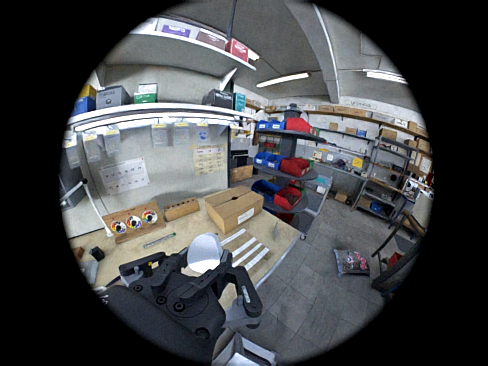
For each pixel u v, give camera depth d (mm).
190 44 190
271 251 378
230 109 465
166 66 277
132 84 215
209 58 299
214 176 752
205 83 457
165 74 297
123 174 332
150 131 377
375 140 1341
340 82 1183
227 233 452
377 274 460
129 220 301
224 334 314
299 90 2145
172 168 526
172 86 353
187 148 551
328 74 952
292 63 1164
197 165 632
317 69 1112
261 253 369
